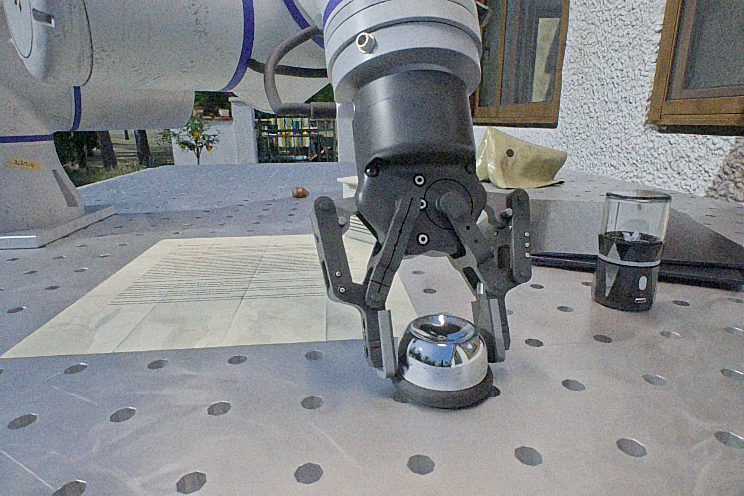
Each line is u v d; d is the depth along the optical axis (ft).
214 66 1.021
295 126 22.208
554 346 0.988
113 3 0.819
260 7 1.023
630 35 3.904
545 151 3.361
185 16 0.913
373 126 0.835
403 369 0.812
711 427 0.726
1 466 0.661
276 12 1.048
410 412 0.772
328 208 0.819
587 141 4.607
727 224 2.077
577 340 1.014
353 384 0.855
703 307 1.180
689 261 1.396
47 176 2.012
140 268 1.547
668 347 0.978
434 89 0.816
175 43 0.926
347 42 0.841
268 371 0.903
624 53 3.991
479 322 0.904
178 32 0.917
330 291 0.829
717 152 3.090
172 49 0.931
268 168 4.768
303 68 1.118
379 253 0.835
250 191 3.221
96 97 2.078
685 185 3.384
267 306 1.217
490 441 0.700
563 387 0.838
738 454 0.667
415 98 0.809
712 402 0.789
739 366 0.901
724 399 0.797
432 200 0.874
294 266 1.549
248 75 1.101
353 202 0.858
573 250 1.518
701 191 3.235
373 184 0.851
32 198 1.927
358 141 0.877
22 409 0.792
